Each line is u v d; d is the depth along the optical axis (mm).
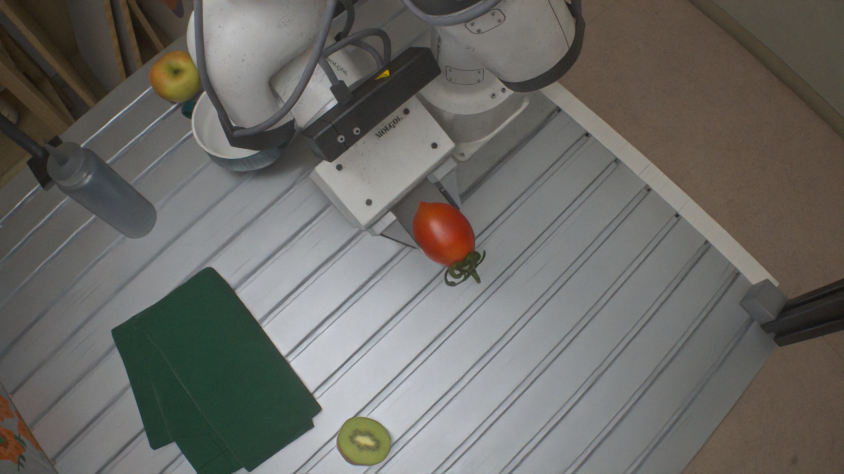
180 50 708
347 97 440
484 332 657
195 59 411
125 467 605
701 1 1885
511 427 624
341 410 629
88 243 688
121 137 735
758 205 1686
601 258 685
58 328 654
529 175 718
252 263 681
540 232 694
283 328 657
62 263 680
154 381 622
